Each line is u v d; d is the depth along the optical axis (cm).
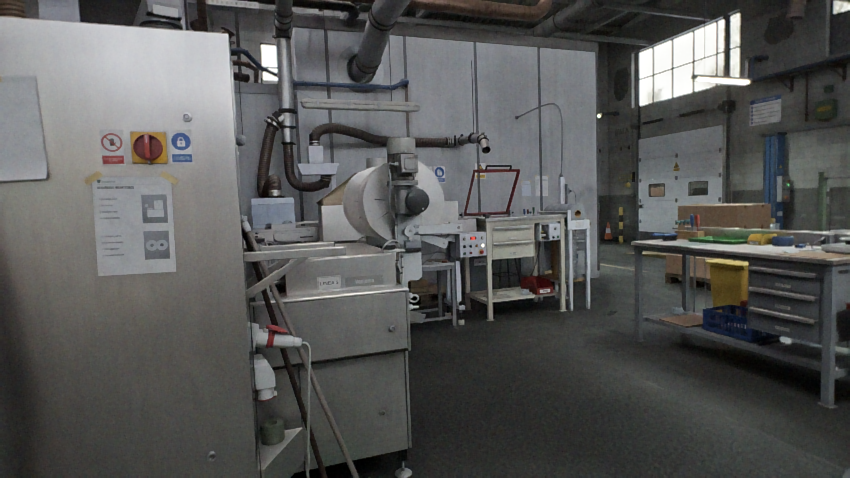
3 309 139.1
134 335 150.7
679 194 1139.0
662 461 230.5
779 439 246.8
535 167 705.2
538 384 330.9
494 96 676.3
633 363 365.2
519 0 1115.7
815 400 290.4
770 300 309.5
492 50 671.1
